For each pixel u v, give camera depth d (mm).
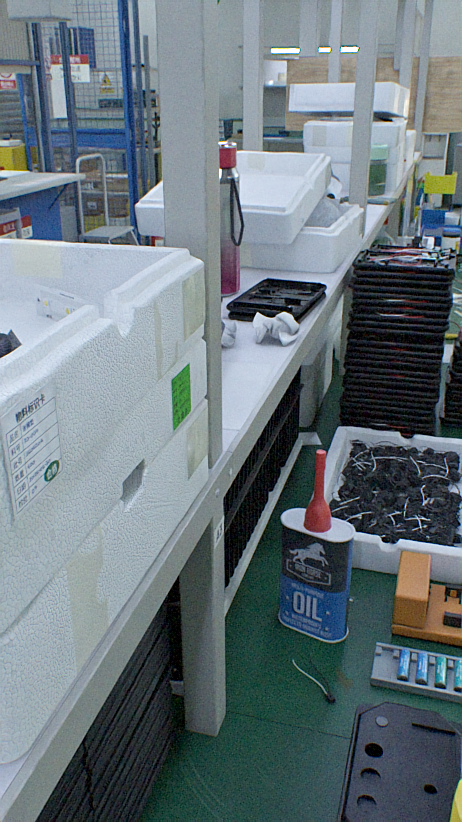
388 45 8944
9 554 375
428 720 802
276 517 1305
